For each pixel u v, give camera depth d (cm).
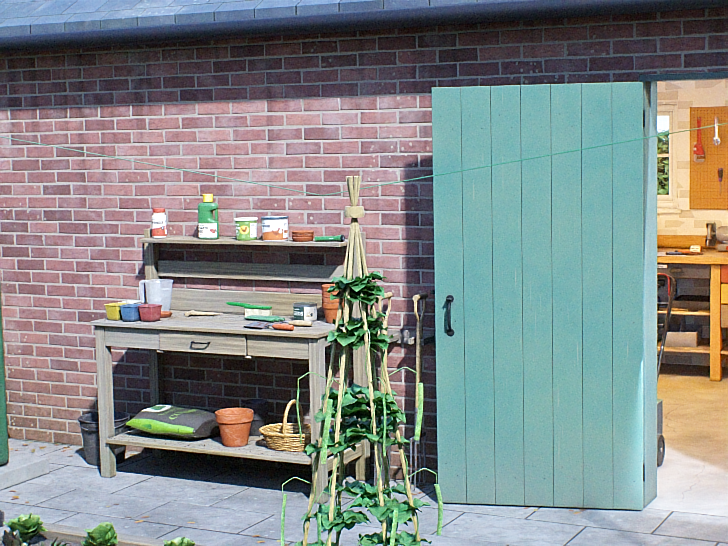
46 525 501.4
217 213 737.4
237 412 718.4
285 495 387.1
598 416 648.8
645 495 655.7
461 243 654.0
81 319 802.2
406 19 655.4
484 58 670.0
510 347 654.2
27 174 809.8
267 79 727.8
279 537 621.0
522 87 640.1
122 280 785.8
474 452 663.4
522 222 646.7
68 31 754.1
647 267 647.7
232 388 758.1
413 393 706.7
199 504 679.2
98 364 730.5
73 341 806.6
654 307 661.0
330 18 674.4
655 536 610.5
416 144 691.4
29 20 779.5
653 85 648.3
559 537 612.0
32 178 808.4
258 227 739.8
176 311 759.9
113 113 776.4
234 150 741.7
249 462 757.9
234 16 710.4
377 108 699.9
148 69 762.2
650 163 647.4
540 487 658.3
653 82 648.2
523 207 645.9
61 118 794.3
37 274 814.3
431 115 686.1
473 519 642.8
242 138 738.7
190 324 706.8
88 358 802.9
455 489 667.4
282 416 745.0
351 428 383.0
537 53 657.4
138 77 766.3
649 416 658.3
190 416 721.6
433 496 683.7
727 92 1008.6
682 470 725.0
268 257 738.7
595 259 641.3
